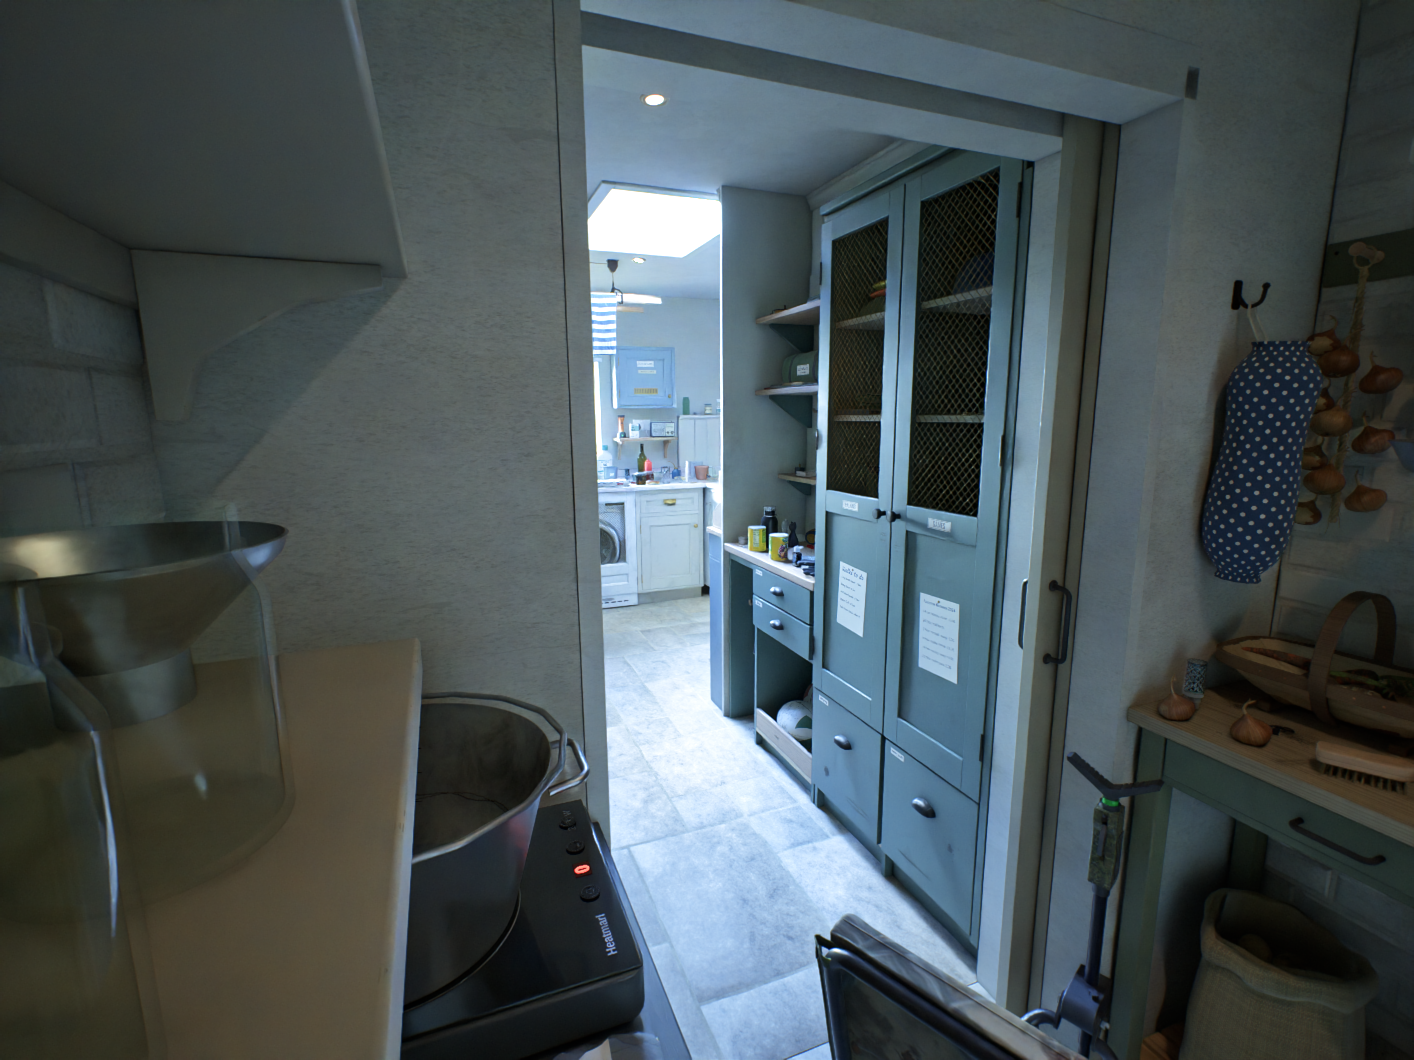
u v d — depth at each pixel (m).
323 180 0.422
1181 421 1.230
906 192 1.750
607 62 0.979
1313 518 1.310
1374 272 1.222
